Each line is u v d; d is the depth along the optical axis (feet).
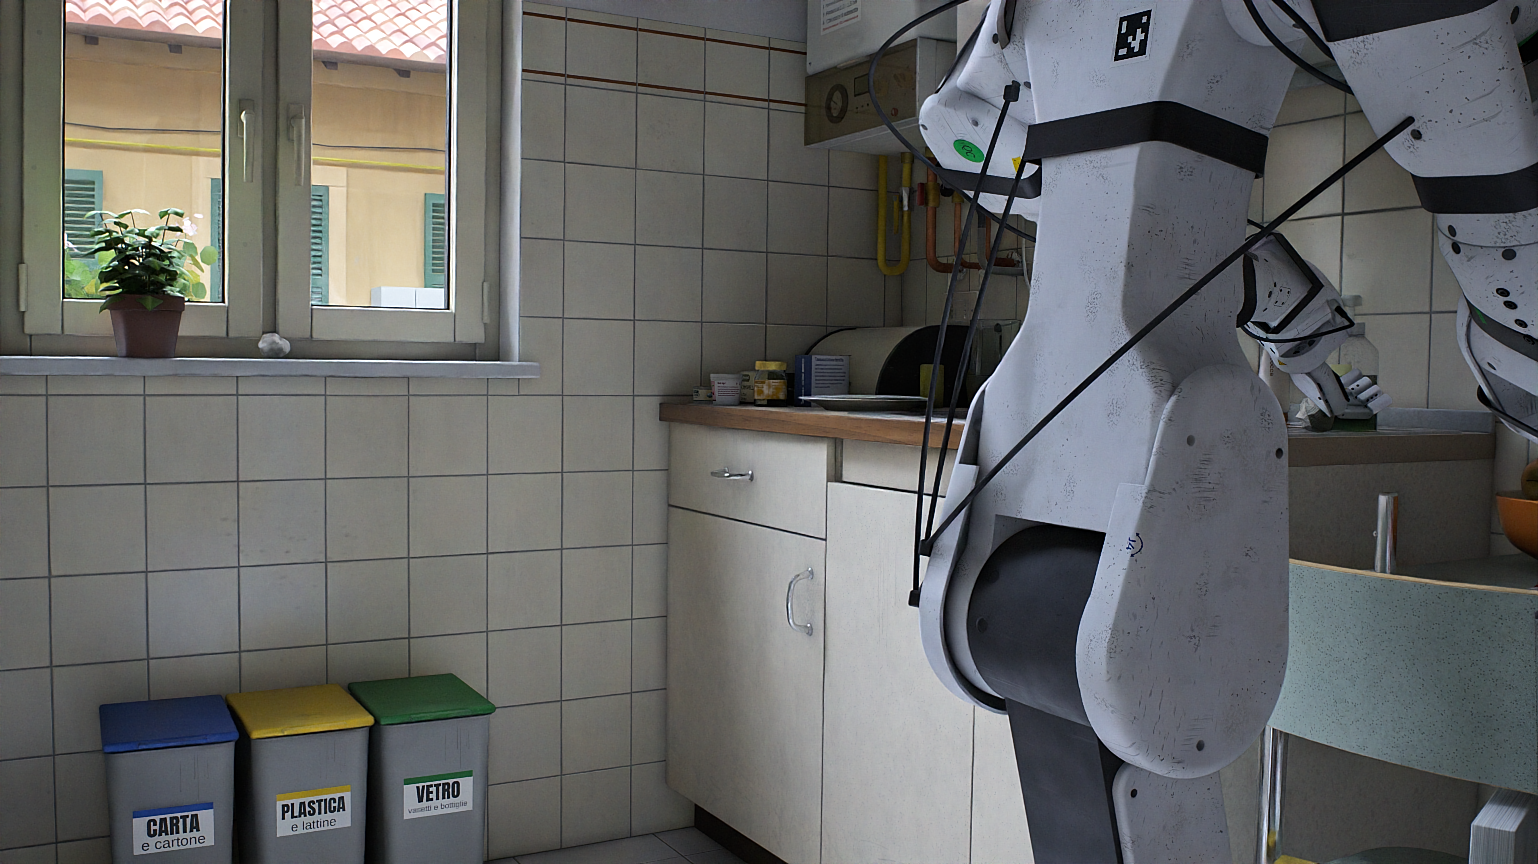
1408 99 2.450
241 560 7.700
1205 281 2.595
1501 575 4.898
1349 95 6.519
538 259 8.503
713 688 8.451
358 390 7.987
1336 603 3.647
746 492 8.041
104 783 7.385
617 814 8.951
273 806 6.912
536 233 8.488
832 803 7.224
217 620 7.649
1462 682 3.372
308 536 7.882
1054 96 3.126
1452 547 5.745
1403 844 5.680
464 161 8.546
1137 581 2.648
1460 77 2.342
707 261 9.091
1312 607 3.722
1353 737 3.653
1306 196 2.517
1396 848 4.777
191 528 7.558
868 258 9.734
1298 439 5.210
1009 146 3.588
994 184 3.790
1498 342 2.860
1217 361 2.862
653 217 8.880
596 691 8.836
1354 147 6.501
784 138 9.341
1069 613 2.825
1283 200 6.882
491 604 8.455
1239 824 5.150
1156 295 2.856
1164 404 2.723
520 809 8.611
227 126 7.852
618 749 8.933
